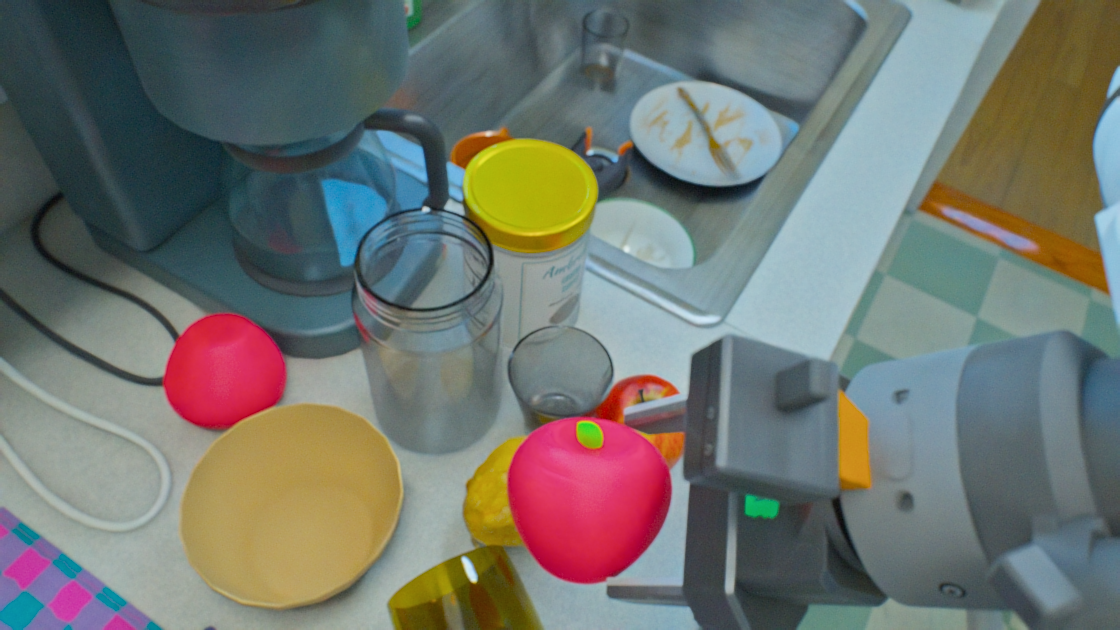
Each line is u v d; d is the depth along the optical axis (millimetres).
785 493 239
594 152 1072
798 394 227
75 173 575
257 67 432
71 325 620
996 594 247
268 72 435
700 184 1052
